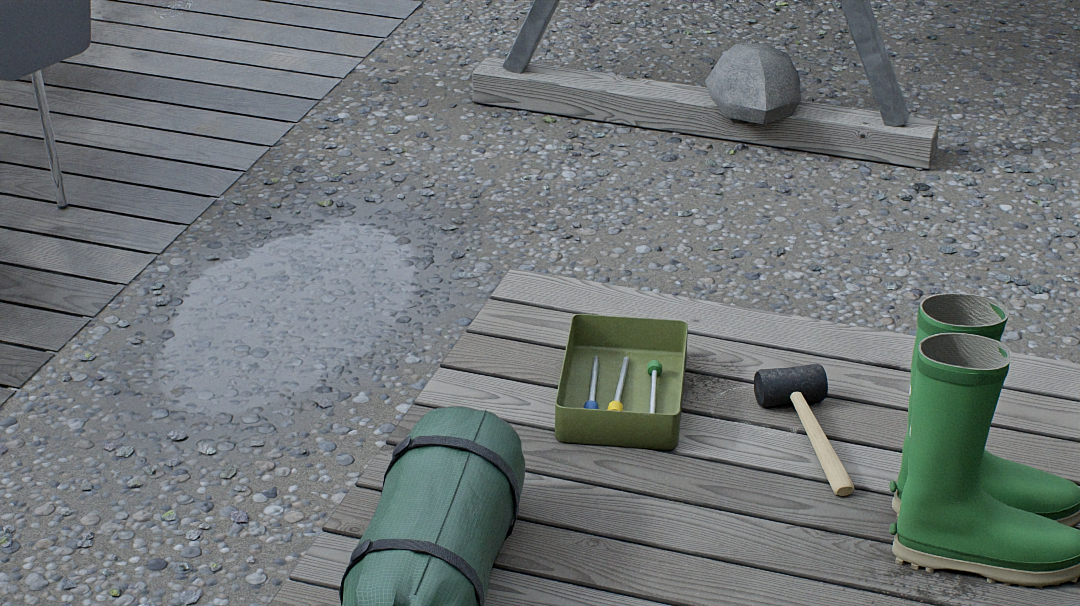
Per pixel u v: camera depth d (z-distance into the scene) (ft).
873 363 11.362
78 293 11.994
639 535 9.926
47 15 12.073
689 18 15.890
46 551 9.812
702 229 12.791
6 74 12.088
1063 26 15.808
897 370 11.288
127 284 12.114
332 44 15.346
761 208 13.051
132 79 14.741
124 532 9.952
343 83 14.734
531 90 14.221
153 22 15.700
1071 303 12.007
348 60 15.080
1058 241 12.689
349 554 9.773
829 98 14.572
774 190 13.278
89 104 14.352
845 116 13.690
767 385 10.817
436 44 15.388
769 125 13.758
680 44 15.427
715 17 15.912
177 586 9.583
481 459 9.524
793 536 9.930
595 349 11.430
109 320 11.742
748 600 9.489
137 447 10.601
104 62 15.010
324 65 14.994
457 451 9.535
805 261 12.434
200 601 9.485
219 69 14.914
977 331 9.397
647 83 14.146
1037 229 12.828
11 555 9.782
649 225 12.832
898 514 10.056
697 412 10.909
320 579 9.601
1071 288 12.166
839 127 13.598
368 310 11.867
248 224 12.799
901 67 15.075
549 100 14.213
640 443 10.562
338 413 10.901
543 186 13.273
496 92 14.319
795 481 10.340
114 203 13.016
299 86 14.656
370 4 16.066
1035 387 11.145
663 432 10.512
